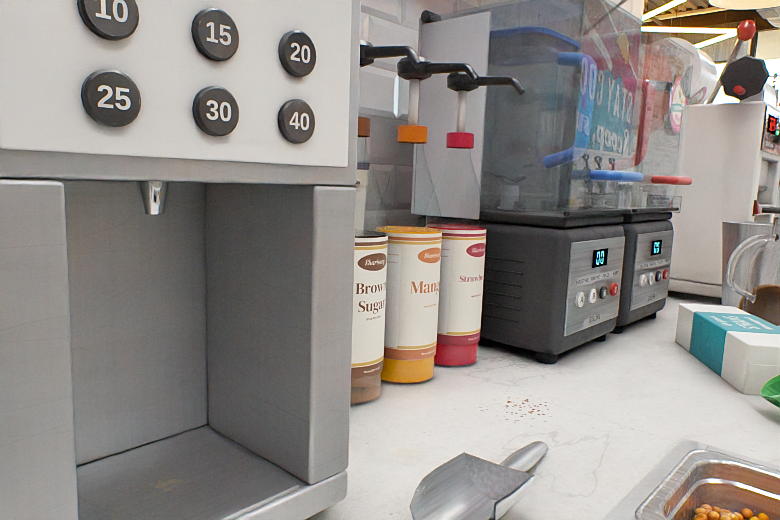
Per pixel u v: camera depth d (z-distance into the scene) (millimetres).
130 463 385
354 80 355
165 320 416
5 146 223
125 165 259
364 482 443
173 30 265
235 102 289
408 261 632
